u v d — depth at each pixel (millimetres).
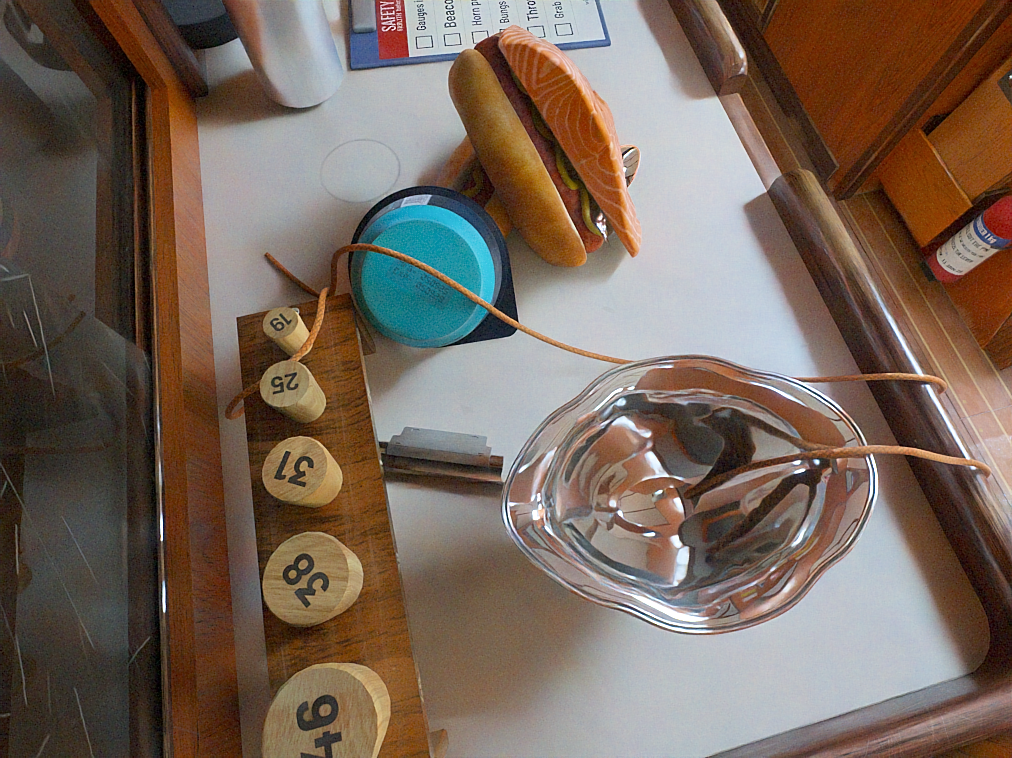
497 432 371
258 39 407
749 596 256
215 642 304
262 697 315
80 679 287
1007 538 317
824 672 320
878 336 367
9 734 278
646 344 395
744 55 457
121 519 303
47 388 322
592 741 308
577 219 377
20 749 276
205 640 294
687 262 419
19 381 315
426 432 367
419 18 507
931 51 1175
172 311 353
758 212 436
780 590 252
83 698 284
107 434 334
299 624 234
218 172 449
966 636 327
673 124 468
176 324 350
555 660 322
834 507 265
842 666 322
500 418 375
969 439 1294
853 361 391
